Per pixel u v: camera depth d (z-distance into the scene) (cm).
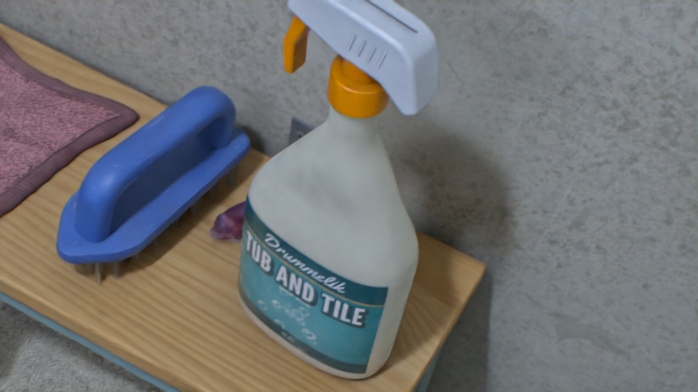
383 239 70.9
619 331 87.9
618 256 82.6
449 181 85.8
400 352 83.6
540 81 75.3
